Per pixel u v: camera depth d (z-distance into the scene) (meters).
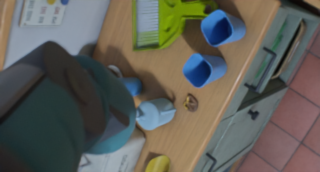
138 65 0.915
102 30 0.983
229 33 0.736
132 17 0.894
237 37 0.681
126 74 0.947
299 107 1.512
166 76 0.862
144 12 0.870
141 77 0.914
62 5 0.816
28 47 0.822
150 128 0.804
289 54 1.268
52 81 0.056
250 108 1.073
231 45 0.740
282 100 1.559
